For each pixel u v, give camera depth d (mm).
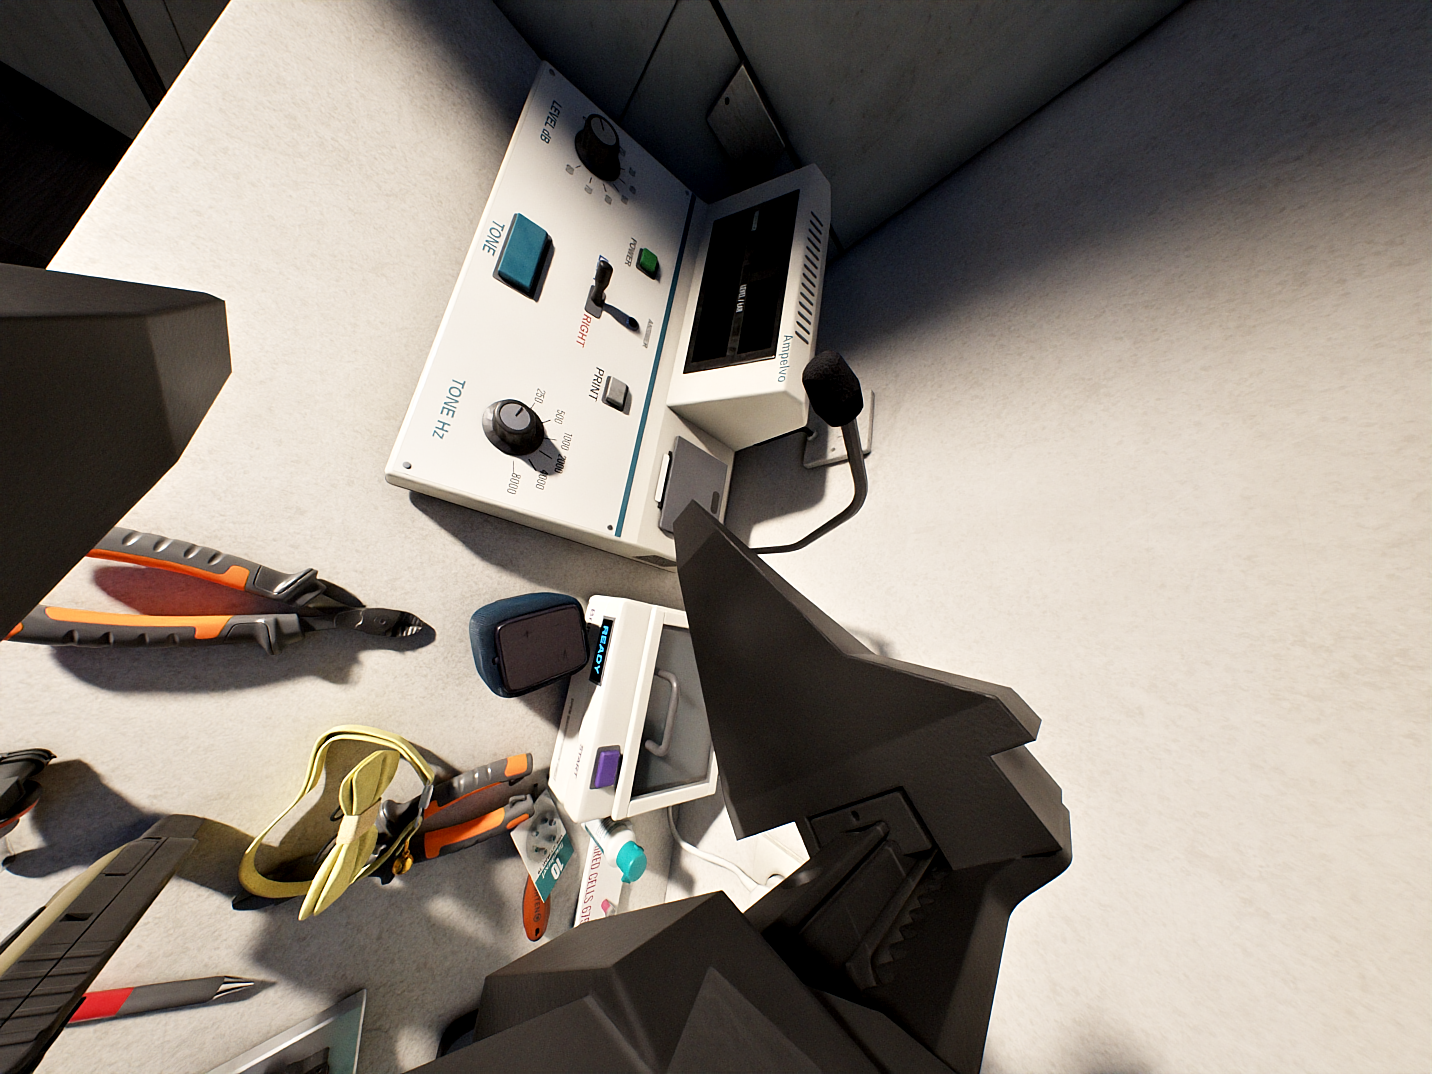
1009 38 330
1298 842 179
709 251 416
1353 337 204
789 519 480
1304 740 184
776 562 477
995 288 358
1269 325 227
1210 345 243
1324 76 236
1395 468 185
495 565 340
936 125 391
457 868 312
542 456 313
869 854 50
